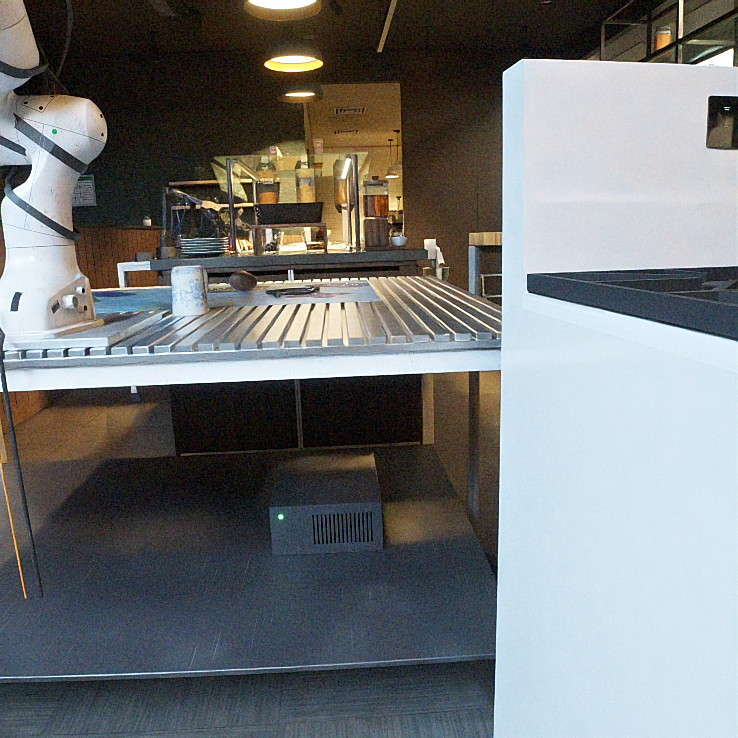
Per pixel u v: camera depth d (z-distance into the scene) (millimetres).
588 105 759
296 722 1295
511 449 867
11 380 953
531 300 766
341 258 2496
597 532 634
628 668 584
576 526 681
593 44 6176
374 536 1534
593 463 635
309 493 1577
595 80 753
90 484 2016
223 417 2603
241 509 1801
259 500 1859
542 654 796
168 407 3808
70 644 1202
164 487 1977
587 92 755
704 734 472
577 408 663
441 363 982
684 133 784
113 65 6712
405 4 5499
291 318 1238
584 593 670
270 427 2626
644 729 560
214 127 6922
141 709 1338
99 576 1453
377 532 1532
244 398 2592
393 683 1403
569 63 745
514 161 787
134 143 6900
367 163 12566
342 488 1602
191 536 1644
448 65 6942
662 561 522
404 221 7277
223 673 1124
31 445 3161
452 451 2890
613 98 761
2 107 946
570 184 776
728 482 436
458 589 1360
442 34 6400
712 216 809
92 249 4806
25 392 3641
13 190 1007
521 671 875
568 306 668
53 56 6519
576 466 673
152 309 1439
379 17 5824
